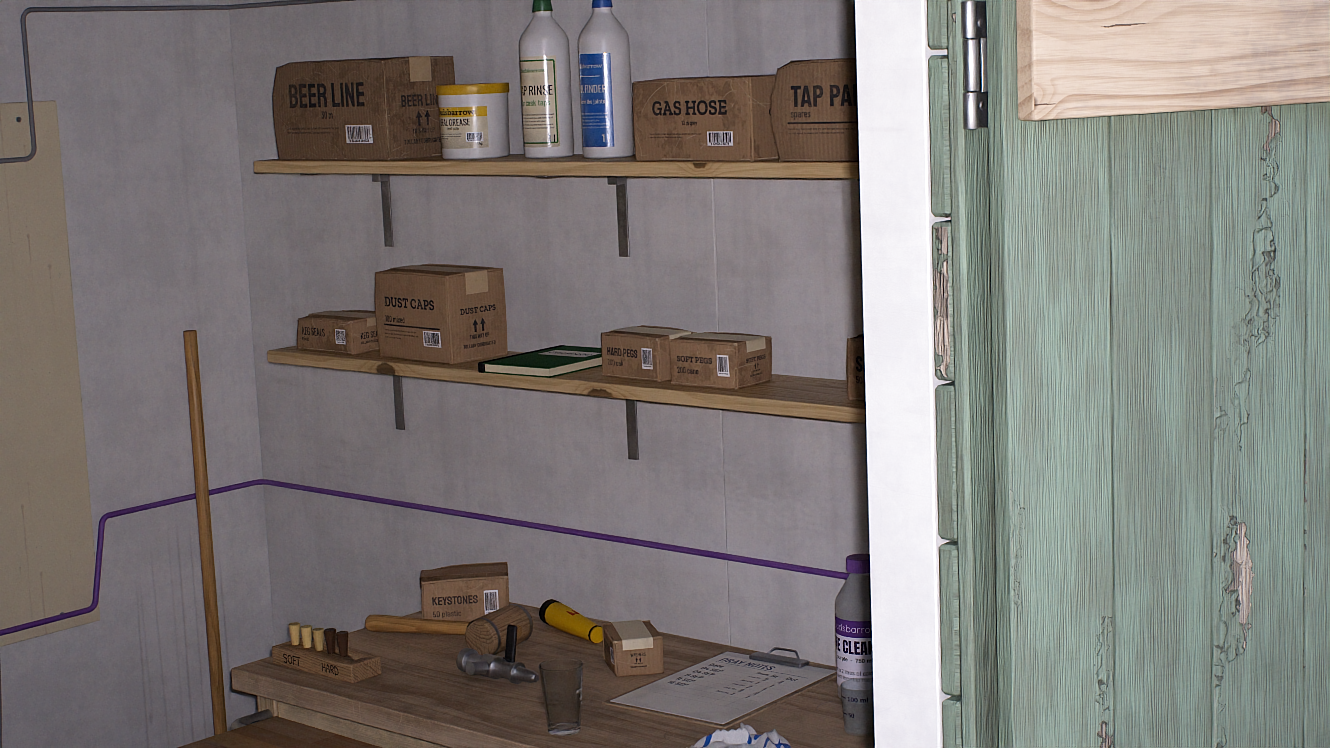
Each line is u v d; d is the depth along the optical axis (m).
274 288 4.054
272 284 4.056
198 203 4.004
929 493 1.549
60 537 3.799
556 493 3.622
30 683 3.798
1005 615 1.527
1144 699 1.594
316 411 4.023
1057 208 1.498
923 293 1.527
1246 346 1.604
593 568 3.589
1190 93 1.521
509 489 3.699
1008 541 1.514
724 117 2.999
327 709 3.237
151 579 3.983
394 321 3.564
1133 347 1.548
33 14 3.708
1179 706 1.613
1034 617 1.532
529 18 3.502
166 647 4.020
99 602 3.898
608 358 3.268
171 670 4.033
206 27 3.990
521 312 3.615
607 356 3.269
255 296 4.097
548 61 3.305
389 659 3.402
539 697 3.166
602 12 3.234
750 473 3.326
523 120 3.347
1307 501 1.655
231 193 4.061
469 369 3.414
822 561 3.256
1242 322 1.599
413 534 3.887
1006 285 1.485
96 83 3.815
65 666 3.852
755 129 2.974
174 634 4.032
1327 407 1.654
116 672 3.938
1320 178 1.621
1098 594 1.559
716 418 3.357
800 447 3.252
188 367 3.919
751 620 3.369
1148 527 1.576
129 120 3.874
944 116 1.495
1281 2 1.554
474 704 3.145
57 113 3.758
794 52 3.150
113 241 3.866
